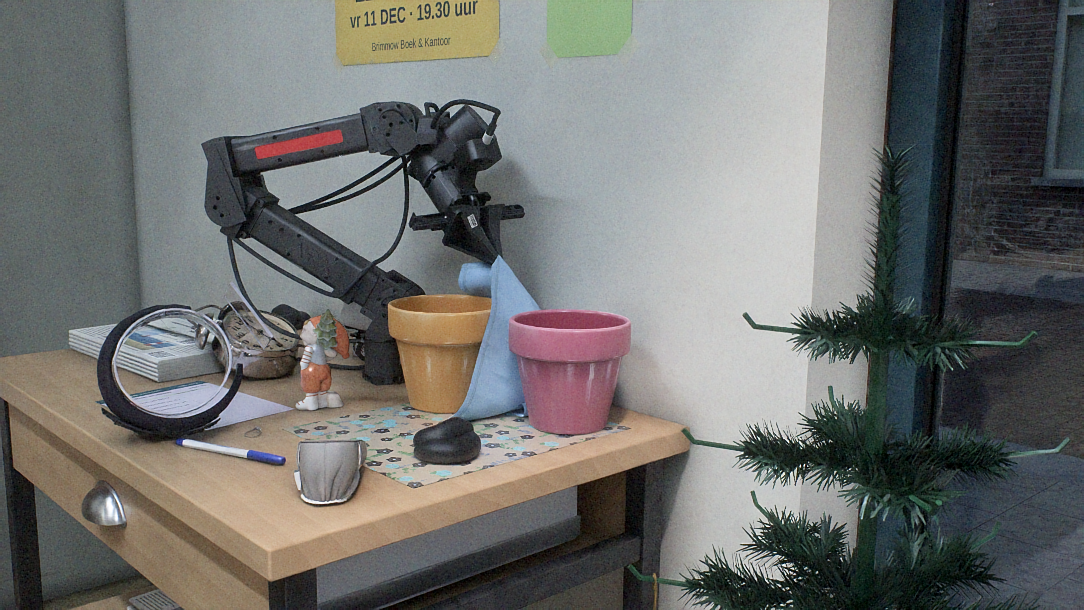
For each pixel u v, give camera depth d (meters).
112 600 1.618
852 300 1.129
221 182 1.352
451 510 0.973
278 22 1.826
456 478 1.020
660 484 1.215
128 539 1.171
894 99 1.119
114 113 2.349
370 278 1.368
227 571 0.977
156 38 2.219
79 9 2.268
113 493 1.185
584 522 1.290
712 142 1.146
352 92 1.674
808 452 0.637
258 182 1.432
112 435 1.146
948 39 1.084
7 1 2.169
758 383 1.135
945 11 1.071
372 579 1.029
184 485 0.991
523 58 1.361
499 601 1.066
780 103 1.075
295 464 1.056
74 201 2.315
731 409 1.167
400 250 1.621
